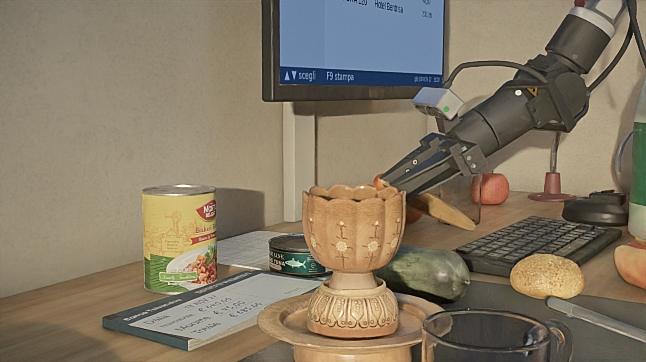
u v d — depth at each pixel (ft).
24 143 2.422
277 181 3.713
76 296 2.399
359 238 1.673
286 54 2.852
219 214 3.329
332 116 4.143
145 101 2.885
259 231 3.480
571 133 4.811
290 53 2.876
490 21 5.007
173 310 2.145
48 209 2.522
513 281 2.392
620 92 4.631
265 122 3.590
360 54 3.369
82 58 2.605
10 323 2.119
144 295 2.414
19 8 2.372
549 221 3.461
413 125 5.110
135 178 2.866
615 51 4.621
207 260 2.465
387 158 4.789
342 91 3.253
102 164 2.717
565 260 2.373
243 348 1.921
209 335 1.923
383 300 1.748
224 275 2.677
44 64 2.469
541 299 2.340
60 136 2.545
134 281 2.590
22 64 2.396
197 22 3.116
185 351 1.898
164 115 2.981
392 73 3.670
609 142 4.696
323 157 4.087
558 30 2.804
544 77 2.700
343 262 1.700
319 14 3.041
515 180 5.035
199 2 3.118
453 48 5.161
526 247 2.908
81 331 2.052
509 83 2.819
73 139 2.595
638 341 1.948
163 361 1.827
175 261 2.409
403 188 2.736
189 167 3.133
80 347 1.924
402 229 1.762
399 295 1.987
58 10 2.503
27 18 2.401
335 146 4.194
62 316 2.187
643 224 3.338
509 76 4.980
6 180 2.373
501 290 2.445
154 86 2.922
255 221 3.572
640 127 3.333
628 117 4.623
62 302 2.331
